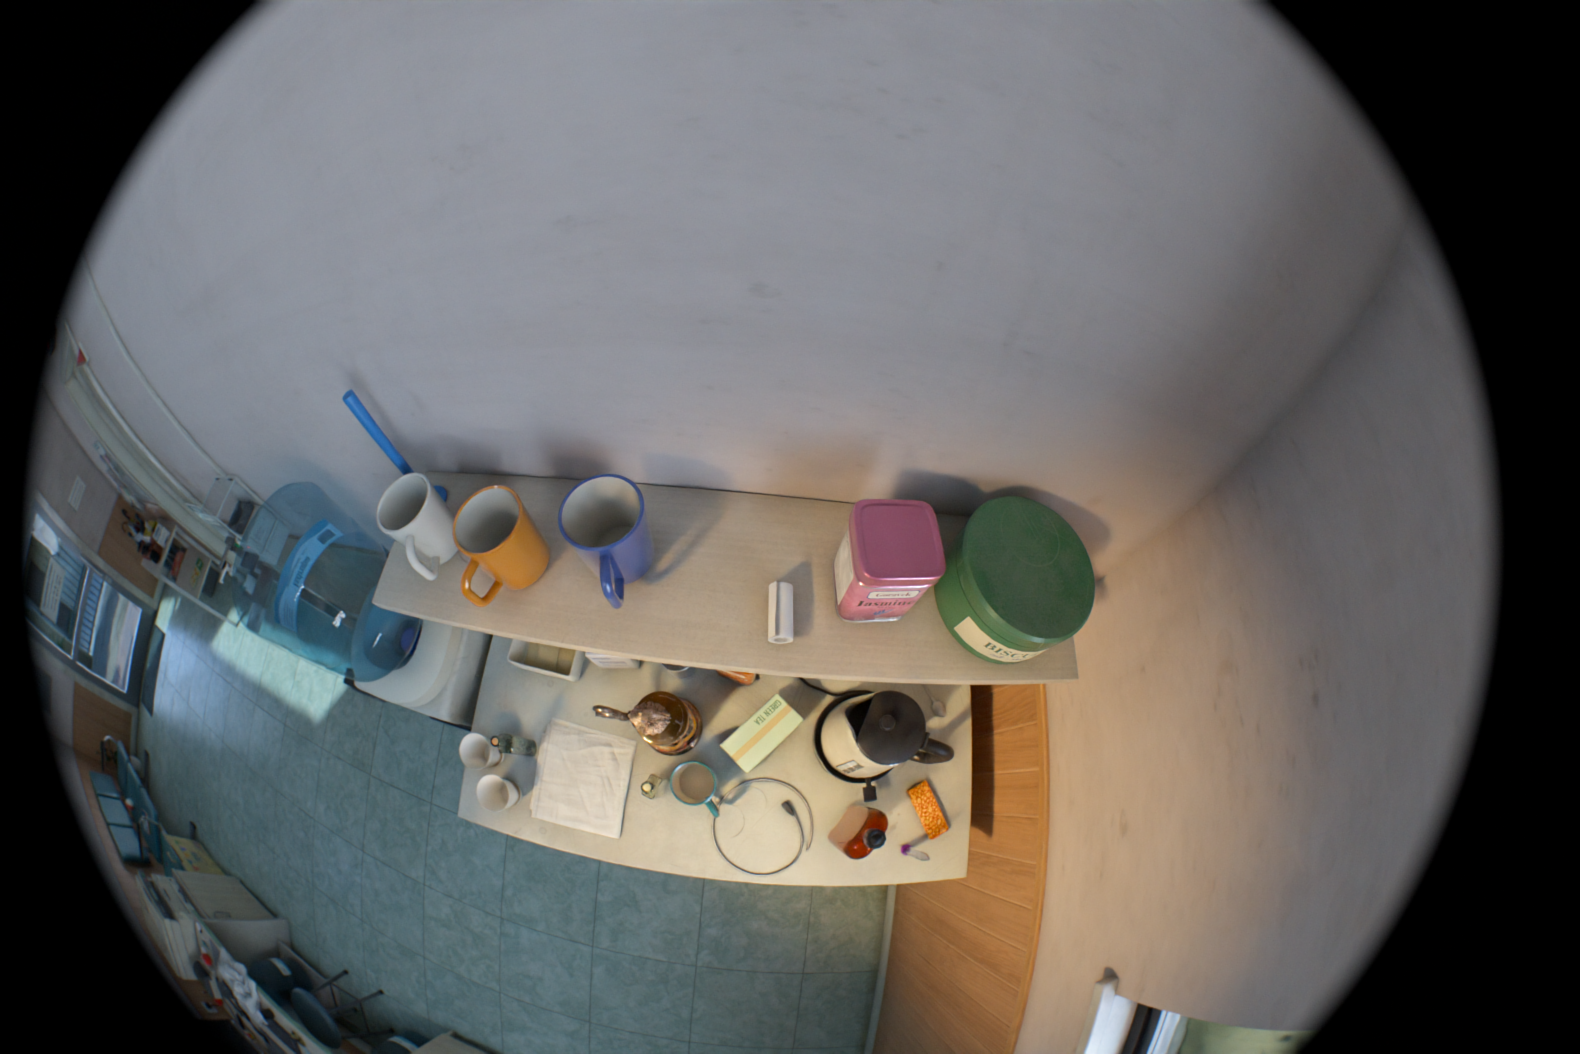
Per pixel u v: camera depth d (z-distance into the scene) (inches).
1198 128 4.21
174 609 59.38
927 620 18.95
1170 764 16.54
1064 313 11.17
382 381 15.51
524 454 20.26
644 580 19.32
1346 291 4.41
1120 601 24.05
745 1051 39.55
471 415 17.78
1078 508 19.94
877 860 28.58
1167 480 16.77
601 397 16.76
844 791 31.22
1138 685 20.96
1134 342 11.22
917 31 5.12
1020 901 25.34
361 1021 25.99
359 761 56.01
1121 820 18.92
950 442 17.30
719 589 19.29
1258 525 13.08
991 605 15.61
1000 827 32.09
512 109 6.85
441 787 56.89
